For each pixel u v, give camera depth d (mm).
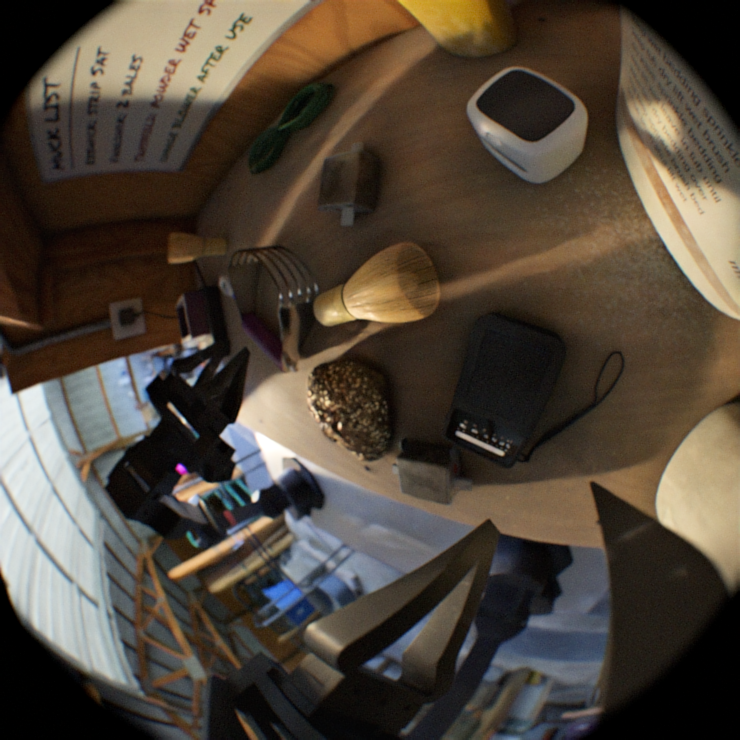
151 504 160
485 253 151
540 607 248
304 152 223
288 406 359
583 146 80
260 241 311
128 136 133
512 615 203
